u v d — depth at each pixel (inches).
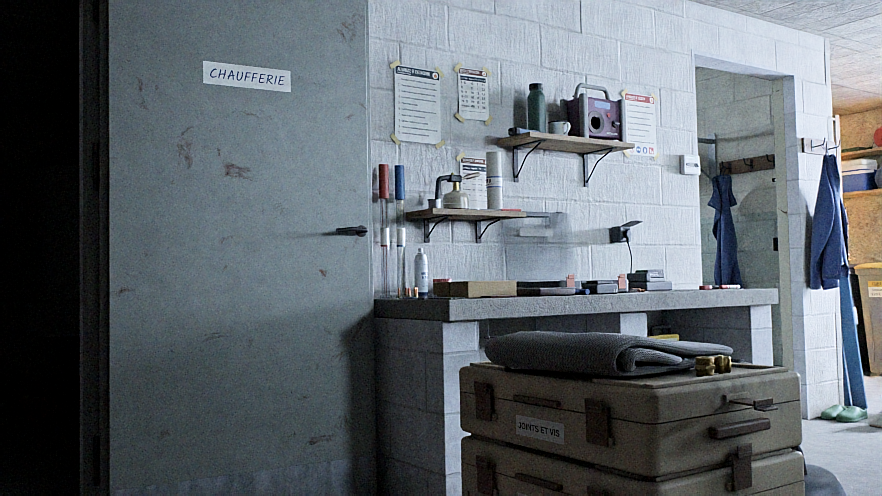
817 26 186.13
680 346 47.33
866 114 283.54
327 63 113.61
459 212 122.18
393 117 125.76
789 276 187.42
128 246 99.27
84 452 100.51
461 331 106.51
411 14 128.51
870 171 274.47
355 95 115.53
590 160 149.04
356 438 113.06
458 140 132.65
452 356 105.52
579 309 116.33
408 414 111.81
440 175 130.21
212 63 105.50
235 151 106.48
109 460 97.08
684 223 162.88
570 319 132.29
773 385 46.24
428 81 129.56
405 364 112.58
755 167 204.61
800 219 185.35
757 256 205.15
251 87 107.95
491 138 136.49
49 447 169.50
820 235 181.96
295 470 108.41
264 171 108.31
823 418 182.91
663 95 161.09
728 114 212.61
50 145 251.03
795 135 186.49
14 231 244.32
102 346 98.34
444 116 131.26
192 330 102.61
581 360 44.71
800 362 185.04
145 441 99.17
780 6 171.82
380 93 124.67
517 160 138.92
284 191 109.57
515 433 49.46
